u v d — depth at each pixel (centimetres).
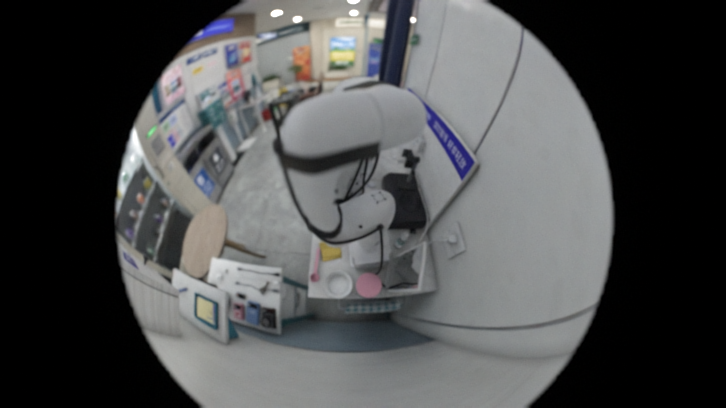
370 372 24.2
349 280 47.1
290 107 145.8
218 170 146.5
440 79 36.1
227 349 18.4
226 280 52.6
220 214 75.2
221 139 151.3
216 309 24.3
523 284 16.0
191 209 80.2
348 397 13.6
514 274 18.9
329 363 28.9
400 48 49.3
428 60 38.3
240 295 49.7
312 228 22.8
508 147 19.6
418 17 25.3
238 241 133.5
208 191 131.5
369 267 50.8
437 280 49.7
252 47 113.7
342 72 487.0
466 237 36.0
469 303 30.9
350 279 46.4
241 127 211.6
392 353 36.3
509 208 21.6
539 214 14.2
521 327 12.7
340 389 16.2
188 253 57.3
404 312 80.7
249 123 234.3
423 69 44.8
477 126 27.3
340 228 23.9
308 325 83.7
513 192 20.3
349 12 182.3
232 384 6.9
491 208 26.9
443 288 45.0
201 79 57.1
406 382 17.7
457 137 34.1
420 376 19.1
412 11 23.5
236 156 201.0
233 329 29.3
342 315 111.8
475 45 13.5
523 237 17.8
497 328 18.8
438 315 45.0
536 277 13.3
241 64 121.4
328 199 16.8
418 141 54.3
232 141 196.6
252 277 56.1
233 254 125.5
